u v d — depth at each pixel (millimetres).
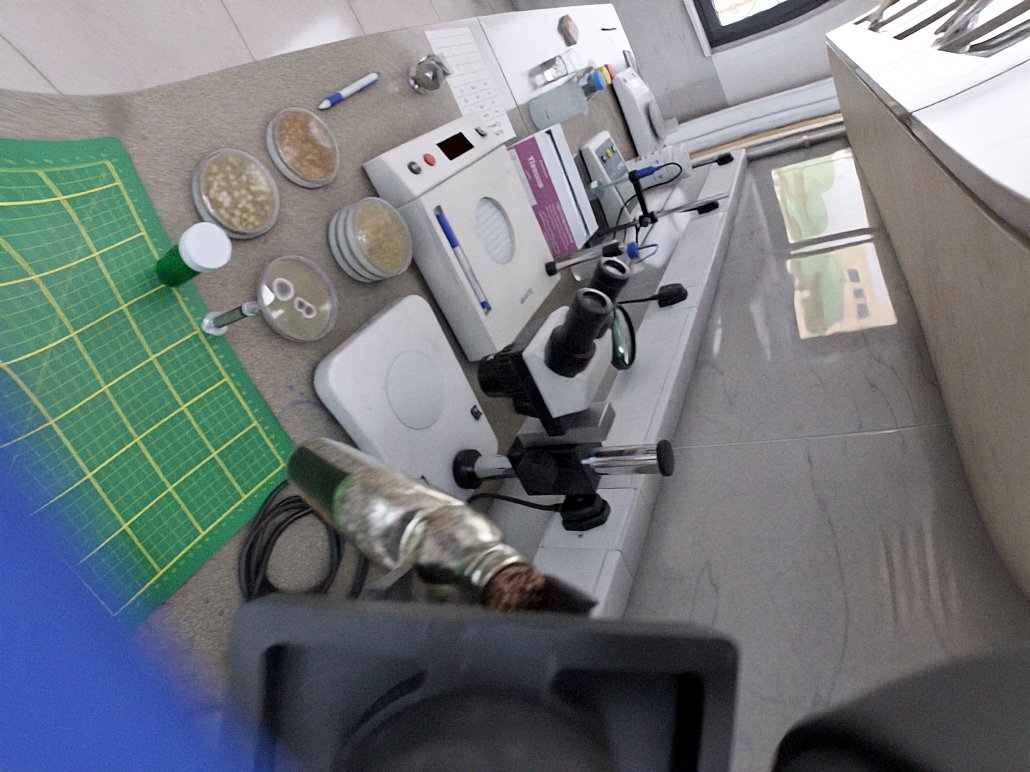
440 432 682
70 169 399
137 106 448
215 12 1468
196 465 466
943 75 534
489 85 958
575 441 568
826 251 1012
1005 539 395
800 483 592
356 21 1964
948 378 523
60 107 405
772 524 565
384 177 671
